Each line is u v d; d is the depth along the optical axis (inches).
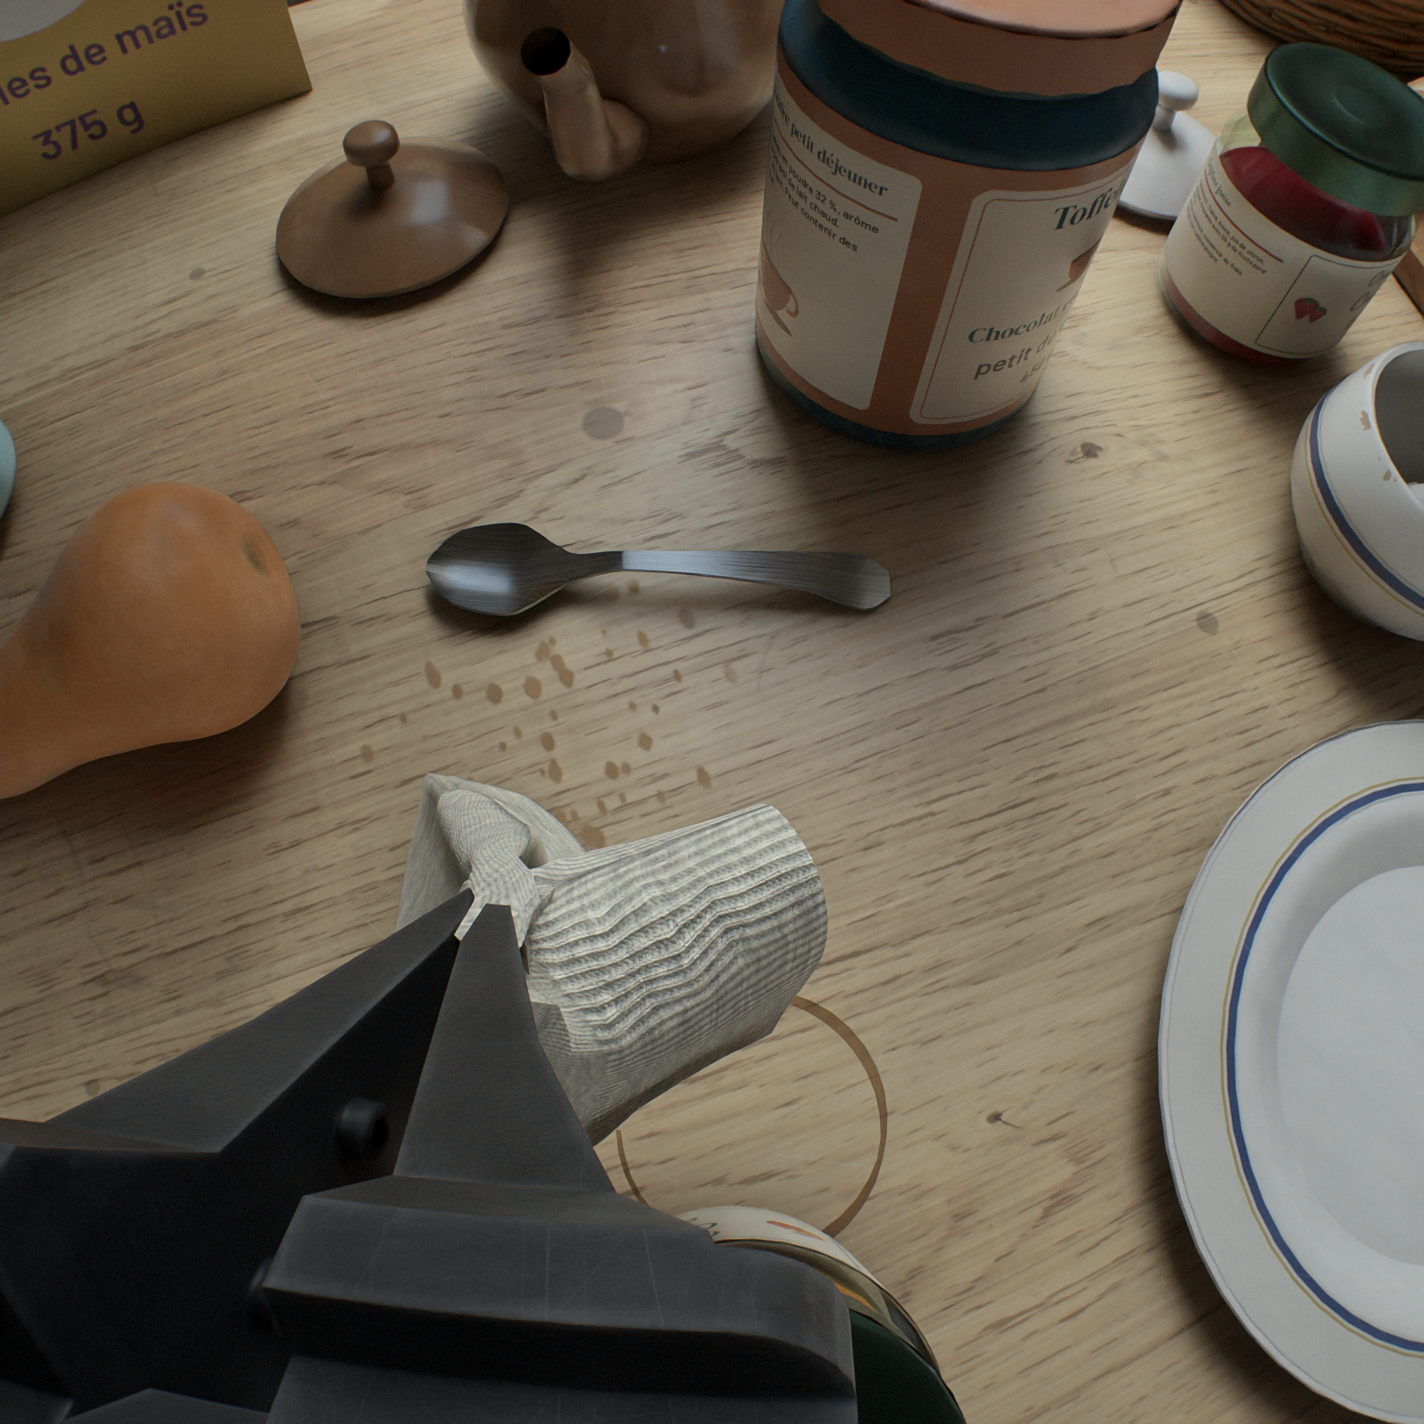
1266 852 10.03
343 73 15.24
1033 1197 9.30
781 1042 9.81
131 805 10.36
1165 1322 8.83
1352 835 10.21
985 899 10.45
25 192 13.77
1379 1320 8.22
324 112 14.81
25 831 10.16
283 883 10.15
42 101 12.64
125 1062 9.32
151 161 14.35
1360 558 10.55
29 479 11.91
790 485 12.26
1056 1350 8.72
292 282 13.29
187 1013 9.56
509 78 12.56
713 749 10.94
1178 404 13.12
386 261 12.79
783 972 5.73
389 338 12.92
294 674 11.04
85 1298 2.06
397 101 14.93
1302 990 9.97
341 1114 3.38
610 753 10.87
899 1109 9.60
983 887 10.49
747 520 12.04
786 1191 9.27
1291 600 12.03
